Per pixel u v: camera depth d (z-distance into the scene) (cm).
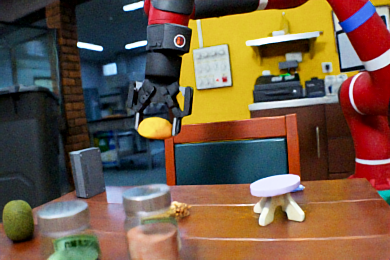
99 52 847.8
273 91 207.4
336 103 184.2
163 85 62.3
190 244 40.1
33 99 185.8
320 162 191.6
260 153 87.6
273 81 216.3
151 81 63.0
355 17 66.9
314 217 43.3
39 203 188.9
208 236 42.0
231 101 267.5
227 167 91.1
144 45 836.2
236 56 261.3
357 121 94.1
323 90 216.2
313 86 218.4
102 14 521.0
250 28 254.2
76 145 339.1
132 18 571.2
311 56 234.6
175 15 58.2
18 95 183.0
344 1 66.4
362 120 92.6
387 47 67.6
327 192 53.5
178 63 61.2
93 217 54.7
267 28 249.4
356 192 50.8
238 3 76.4
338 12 68.9
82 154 67.9
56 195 213.1
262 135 87.8
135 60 939.4
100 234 46.3
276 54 249.5
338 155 187.1
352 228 37.4
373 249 31.1
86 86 926.3
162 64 59.5
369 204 44.3
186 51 58.4
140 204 30.8
